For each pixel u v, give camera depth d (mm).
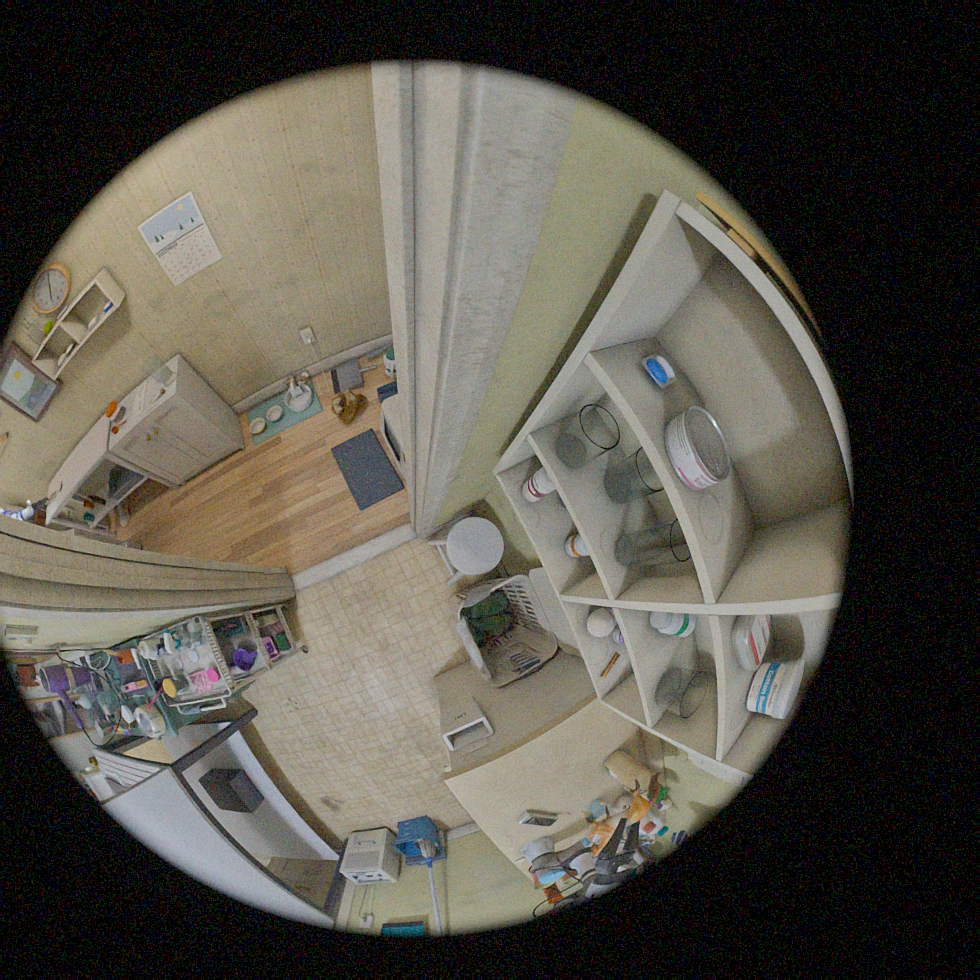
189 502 1698
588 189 93
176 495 1713
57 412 698
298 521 1664
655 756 432
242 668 989
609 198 98
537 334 273
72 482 907
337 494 1706
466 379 285
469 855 744
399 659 1455
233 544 1624
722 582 177
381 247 1184
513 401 428
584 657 530
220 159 330
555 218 123
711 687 254
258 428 1822
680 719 255
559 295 216
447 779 535
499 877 475
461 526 1190
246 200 602
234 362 1449
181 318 960
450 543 1172
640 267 129
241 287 1028
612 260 173
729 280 104
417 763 1259
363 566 1595
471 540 1177
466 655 1458
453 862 708
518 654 1067
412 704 1379
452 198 101
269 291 1146
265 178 540
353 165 642
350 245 1101
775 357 95
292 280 1156
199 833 302
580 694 650
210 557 1598
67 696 240
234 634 1025
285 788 1152
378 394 1782
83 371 707
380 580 1575
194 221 547
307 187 679
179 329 1007
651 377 235
